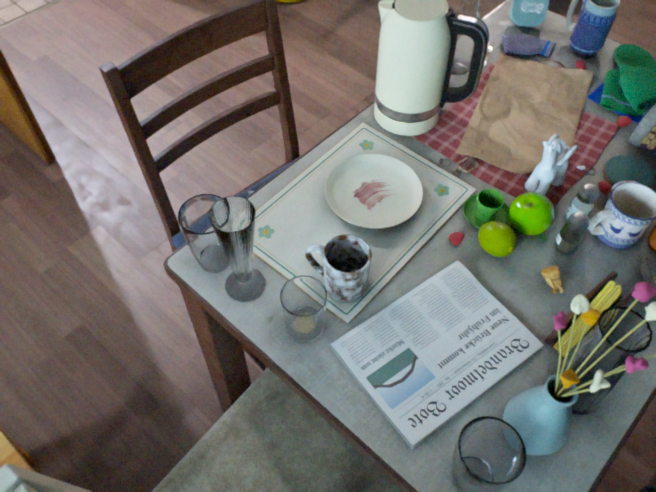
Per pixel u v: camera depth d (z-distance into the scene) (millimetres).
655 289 655
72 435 1665
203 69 2576
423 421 927
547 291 1075
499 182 1224
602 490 1593
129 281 1954
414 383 965
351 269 1086
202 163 2259
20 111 2031
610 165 1237
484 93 1378
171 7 2832
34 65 2577
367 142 1283
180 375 1767
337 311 1043
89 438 1660
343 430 930
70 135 2338
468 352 997
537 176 1169
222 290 1071
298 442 1191
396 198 1185
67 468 1614
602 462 904
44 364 1786
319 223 1155
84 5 2832
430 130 1310
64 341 1829
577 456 908
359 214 1159
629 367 645
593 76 1418
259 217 1163
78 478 1600
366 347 996
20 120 2107
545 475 892
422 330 1020
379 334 1010
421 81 1181
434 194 1200
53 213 2115
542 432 825
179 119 2396
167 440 1658
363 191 1194
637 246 1134
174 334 1845
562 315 637
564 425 818
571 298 1067
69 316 1879
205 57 2623
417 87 1192
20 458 1216
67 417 1694
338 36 2717
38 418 1692
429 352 996
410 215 1144
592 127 1318
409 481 884
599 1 1404
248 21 1340
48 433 1668
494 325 1026
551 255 1121
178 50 1271
